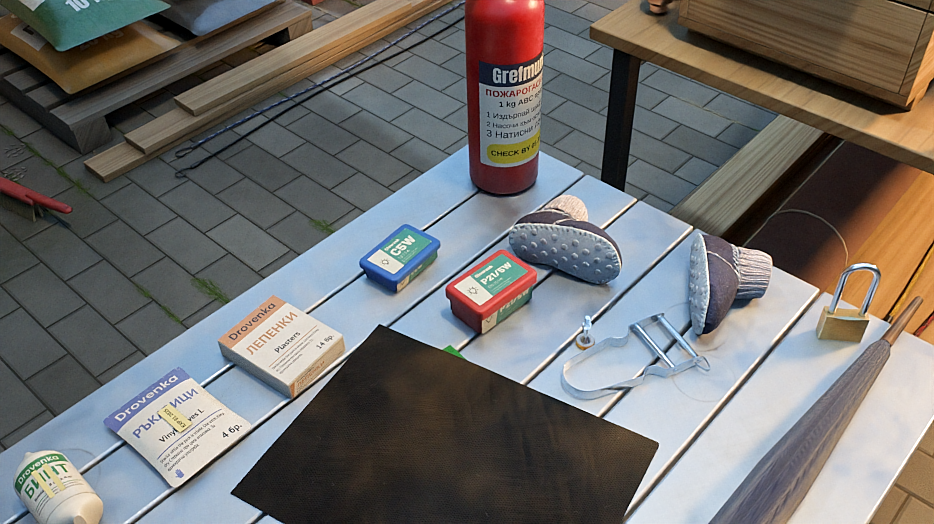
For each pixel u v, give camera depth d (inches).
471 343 33.80
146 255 79.03
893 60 38.34
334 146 90.58
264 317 33.84
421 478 29.27
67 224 82.43
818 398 31.50
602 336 33.90
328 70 101.53
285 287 36.25
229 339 33.05
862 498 28.53
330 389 32.24
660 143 89.68
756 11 41.59
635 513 28.33
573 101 95.67
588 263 35.25
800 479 27.53
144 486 29.47
